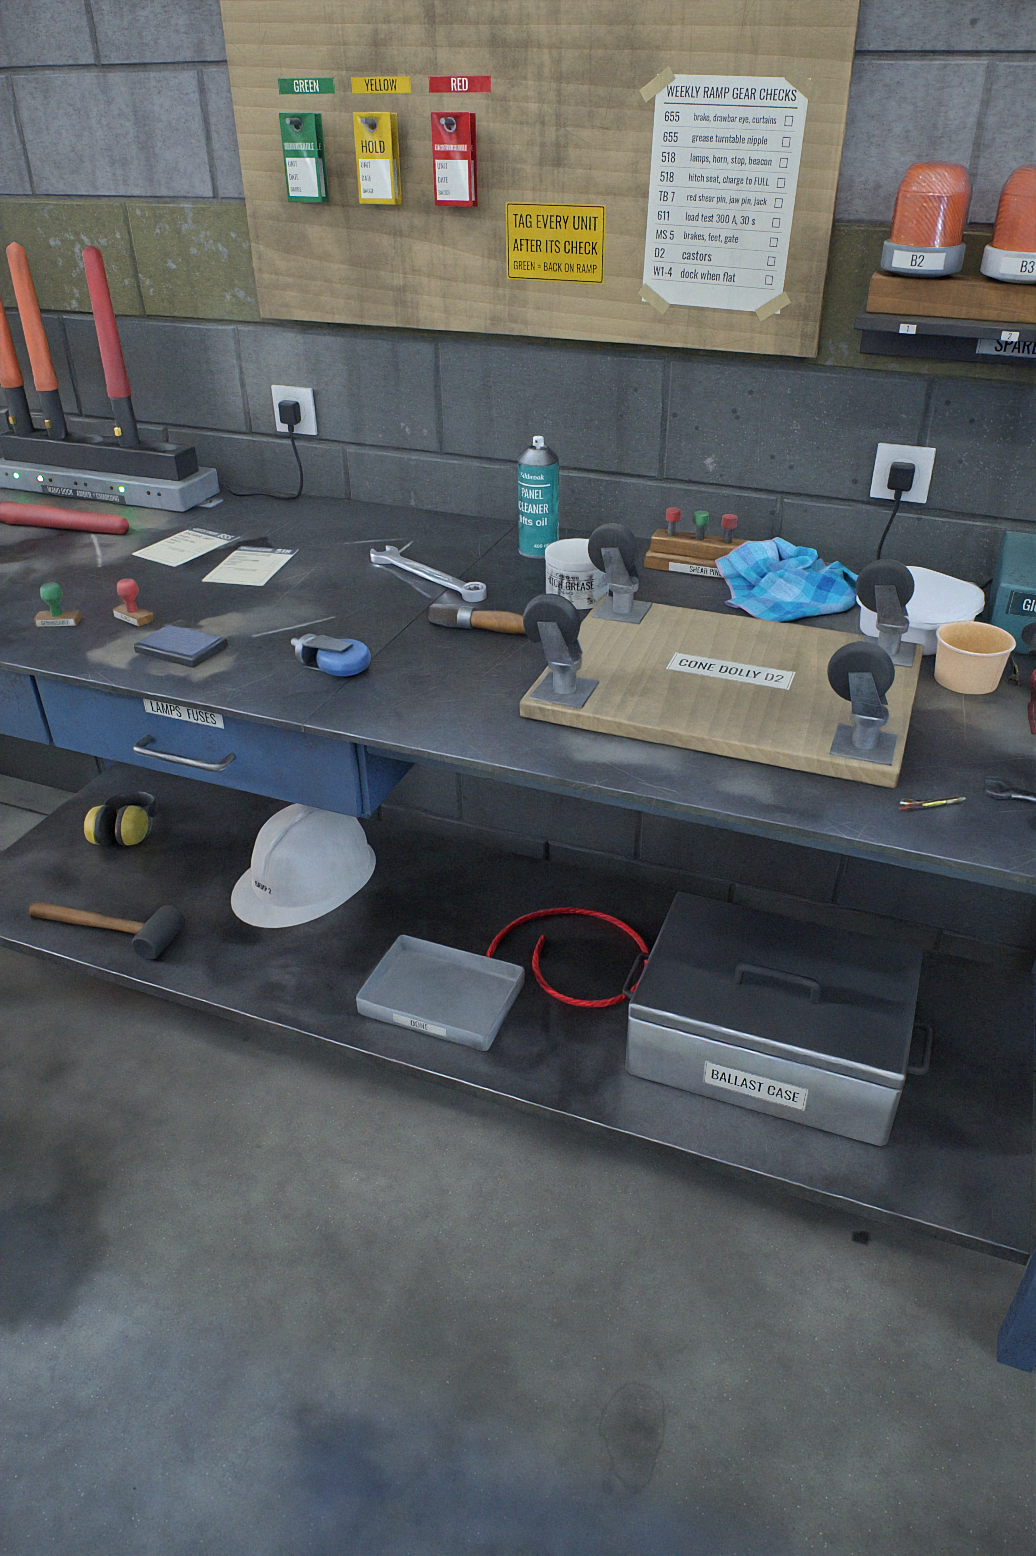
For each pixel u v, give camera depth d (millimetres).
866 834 1178
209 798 2487
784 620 1598
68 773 2830
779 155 1496
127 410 2012
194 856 2309
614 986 1974
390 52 1612
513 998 1927
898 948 1810
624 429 1805
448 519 1975
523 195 1650
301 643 1487
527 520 1786
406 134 1666
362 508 2029
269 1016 1925
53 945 2085
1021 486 1622
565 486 1897
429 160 1674
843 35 1397
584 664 1456
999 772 1273
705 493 1810
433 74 1606
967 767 1282
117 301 2037
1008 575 1493
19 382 2079
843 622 1605
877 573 1410
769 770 1284
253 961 2042
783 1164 1654
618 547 1527
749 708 1355
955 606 1487
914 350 1568
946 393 1595
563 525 1937
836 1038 1649
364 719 1395
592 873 2242
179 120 1808
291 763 1479
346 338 1903
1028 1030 1868
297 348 1949
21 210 2011
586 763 1302
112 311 1926
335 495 2082
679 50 1474
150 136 1842
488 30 1548
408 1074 1843
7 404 2103
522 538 1812
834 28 1397
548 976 1998
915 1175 1633
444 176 1640
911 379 1605
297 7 1626
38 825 2410
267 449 2085
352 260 1804
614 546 1529
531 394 1833
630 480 1849
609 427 1813
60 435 2098
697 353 1697
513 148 1620
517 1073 1811
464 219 1701
